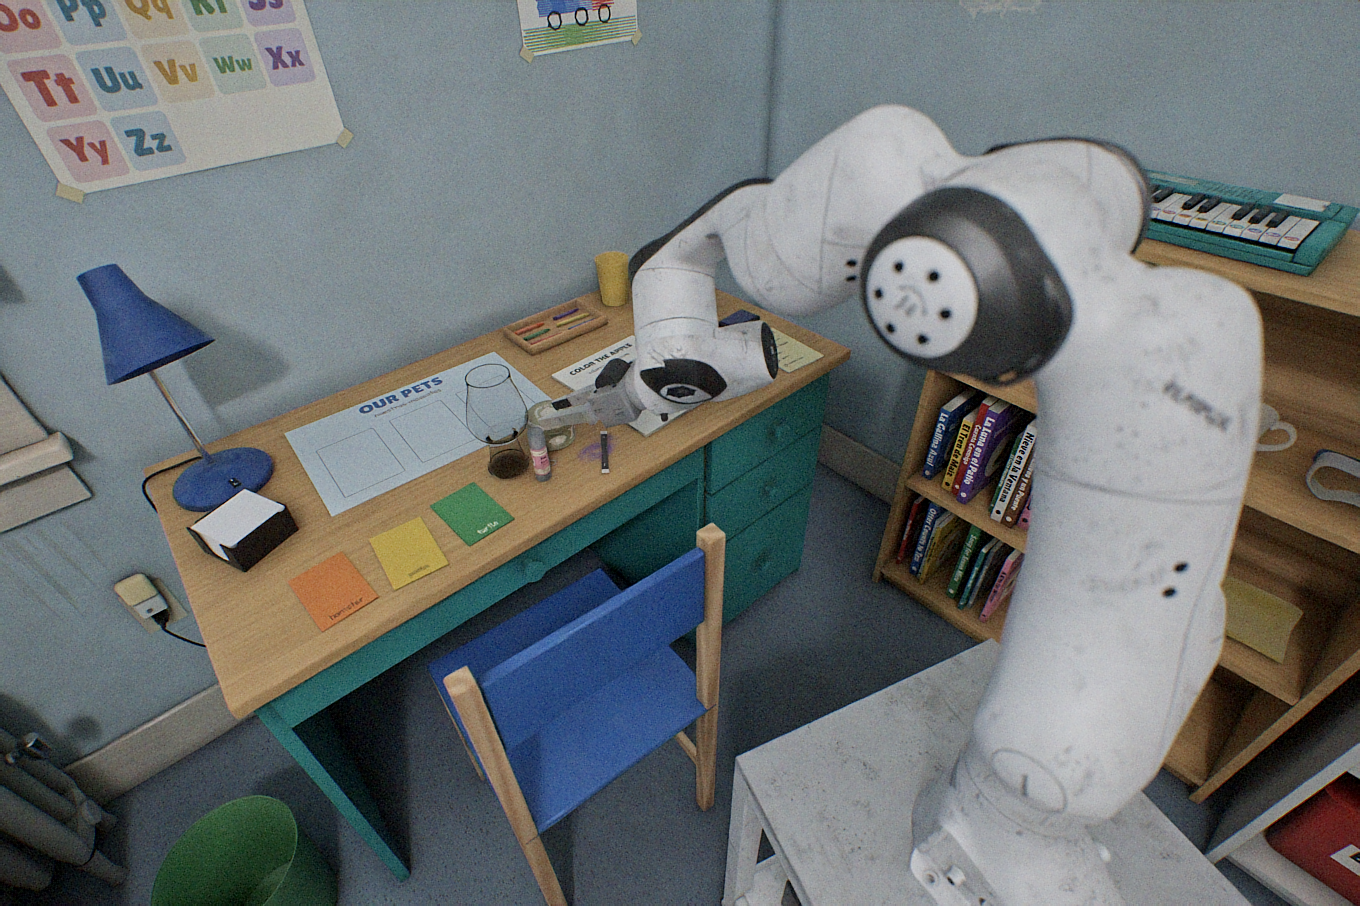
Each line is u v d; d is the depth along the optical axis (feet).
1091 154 1.269
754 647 5.385
